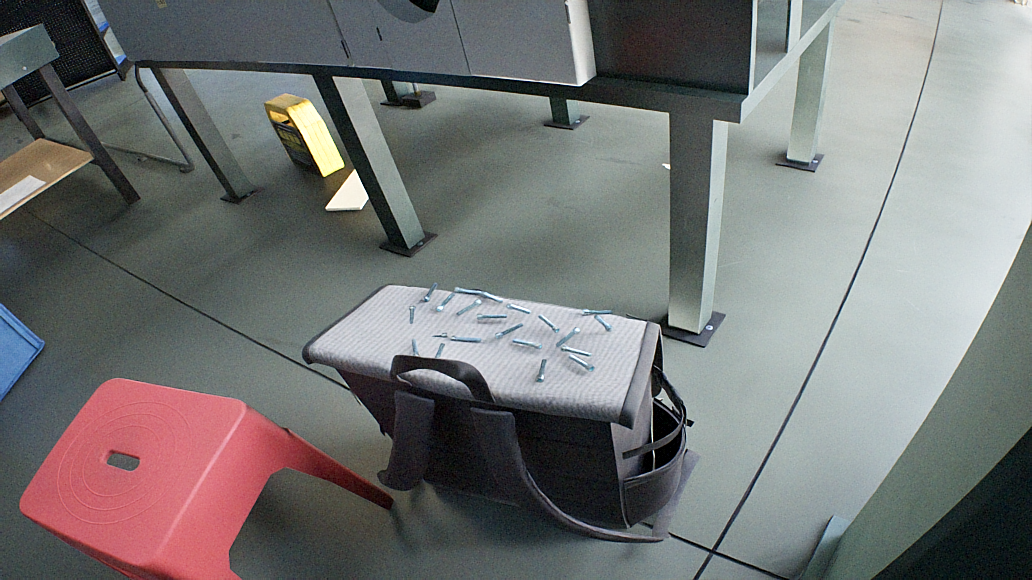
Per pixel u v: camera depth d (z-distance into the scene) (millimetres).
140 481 685
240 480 741
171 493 667
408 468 783
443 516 1065
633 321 760
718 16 747
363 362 725
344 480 959
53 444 1304
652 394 916
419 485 1123
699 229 1060
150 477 688
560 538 1004
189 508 657
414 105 2470
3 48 1528
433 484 1086
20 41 1570
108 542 616
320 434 1246
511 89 1010
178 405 779
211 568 676
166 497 663
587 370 674
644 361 689
